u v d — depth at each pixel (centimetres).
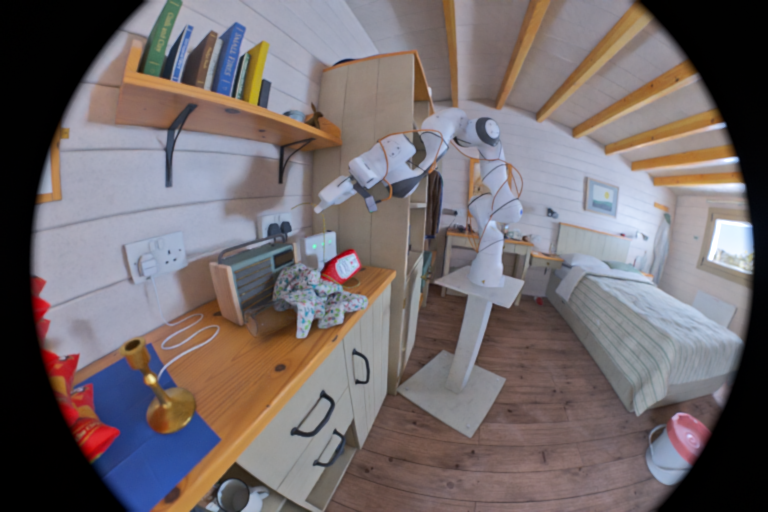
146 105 12.4
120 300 18.6
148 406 11.7
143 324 23.8
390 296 87.4
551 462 49.2
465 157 220.7
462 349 97.4
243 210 53.1
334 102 70.1
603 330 99.5
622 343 75.9
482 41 89.8
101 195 12.7
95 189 11.2
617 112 79.1
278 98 51.9
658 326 54.4
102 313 14.2
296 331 38.5
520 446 63.3
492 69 125.5
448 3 52.0
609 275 137.4
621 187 153.5
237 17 21.6
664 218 128.8
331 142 64.8
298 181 75.9
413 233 125.8
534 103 153.3
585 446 49.0
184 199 32.9
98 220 13.0
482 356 137.0
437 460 64.5
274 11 29.8
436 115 55.8
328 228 87.4
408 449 71.3
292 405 27.0
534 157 192.2
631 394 55.8
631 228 160.3
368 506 43.2
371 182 50.2
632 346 67.1
